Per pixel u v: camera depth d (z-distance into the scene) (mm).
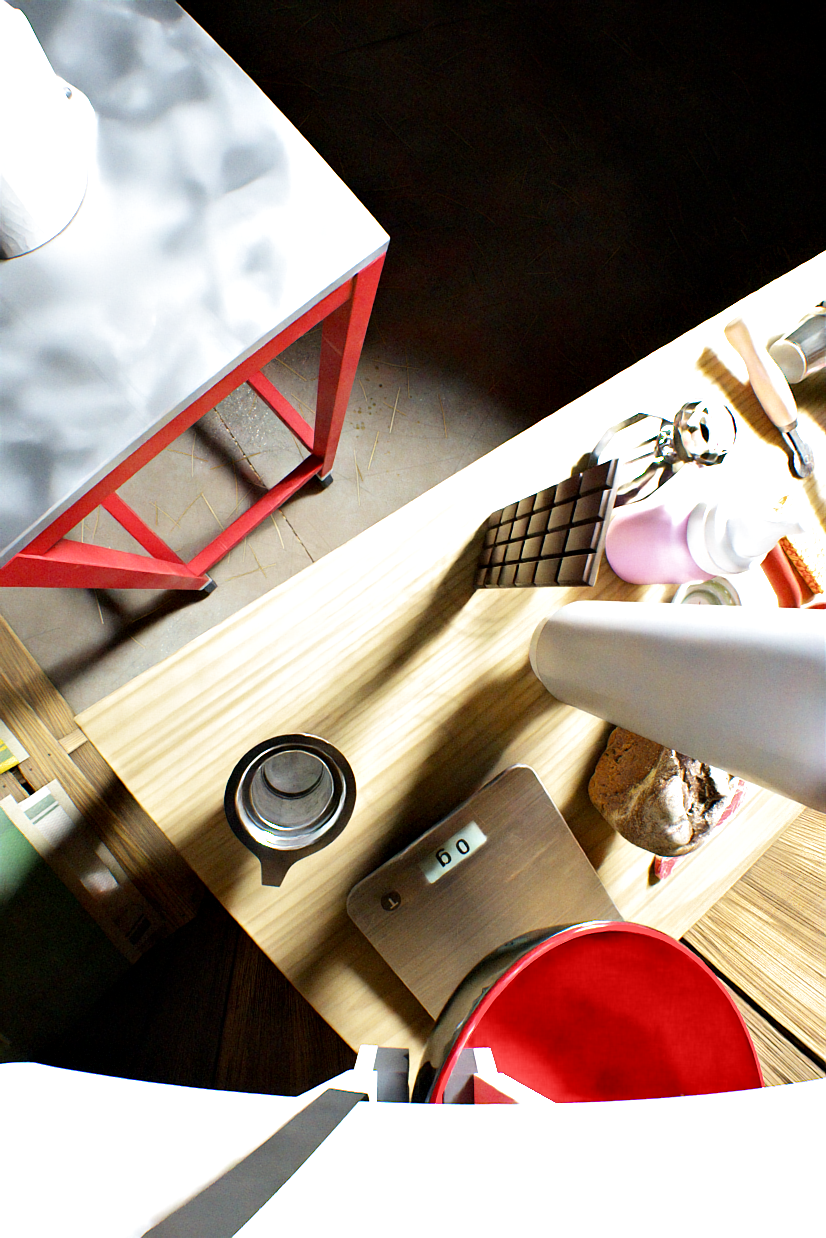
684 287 1367
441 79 1156
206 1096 78
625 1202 52
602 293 1295
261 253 322
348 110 1101
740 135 1419
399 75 1128
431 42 1145
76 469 299
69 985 694
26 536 297
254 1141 67
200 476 1056
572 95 1254
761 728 156
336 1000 360
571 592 397
